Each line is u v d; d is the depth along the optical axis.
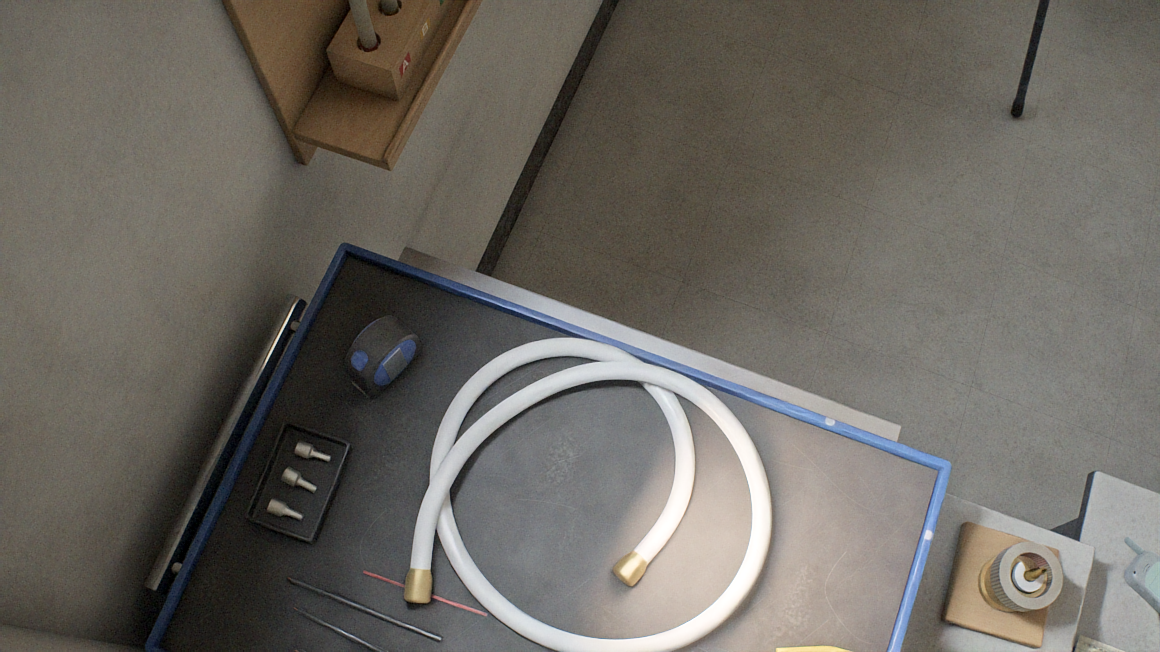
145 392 0.903
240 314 1.040
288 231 1.082
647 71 2.214
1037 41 2.031
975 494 1.898
